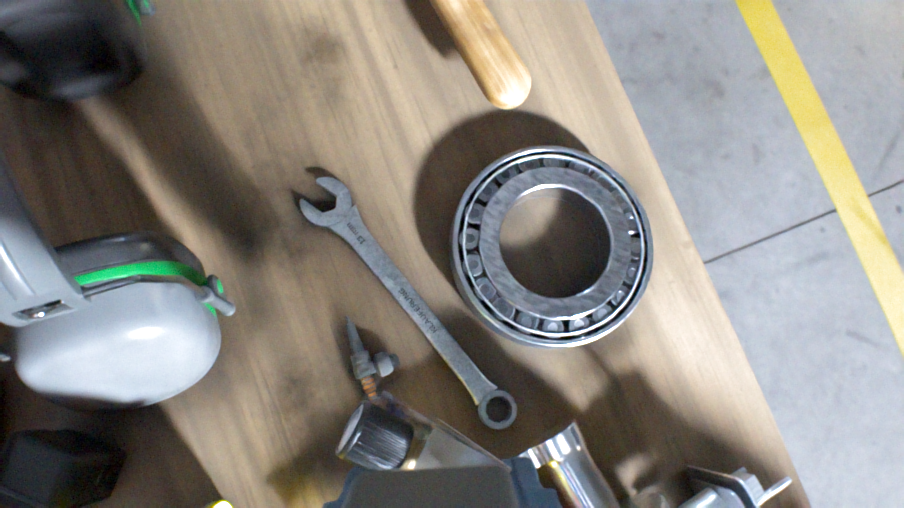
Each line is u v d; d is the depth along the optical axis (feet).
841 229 4.760
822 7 5.087
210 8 1.434
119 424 1.264
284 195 1.377
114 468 1.184
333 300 1.349
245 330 1.320
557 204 1.438
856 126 4.927
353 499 0.418
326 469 1.289
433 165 1.424
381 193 1.400
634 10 4.899
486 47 1.341
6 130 1.340
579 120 1.479
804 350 4.565
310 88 1.425
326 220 1.357
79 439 1.185
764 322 4.570
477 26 1.348
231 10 1.438
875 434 4.512
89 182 1.340
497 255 1.318
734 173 4.748
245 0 1.445
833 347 4.592
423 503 0.405
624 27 4.865
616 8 4.886
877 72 5.037
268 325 1.326
